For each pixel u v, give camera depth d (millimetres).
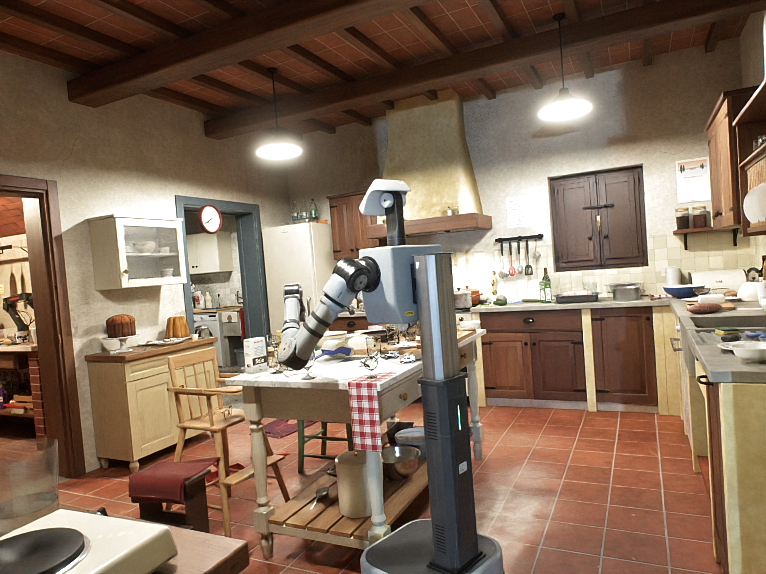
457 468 1786
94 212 4017
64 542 710
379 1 2790
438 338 1770
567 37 3606
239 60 3398
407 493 2609
